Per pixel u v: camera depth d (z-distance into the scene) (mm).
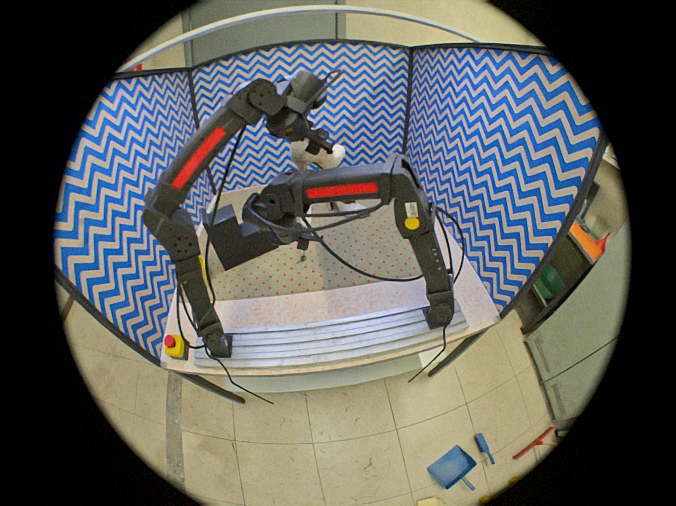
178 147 737
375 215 1013
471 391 1008
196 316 395
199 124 884
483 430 796
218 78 740
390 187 344
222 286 730
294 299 704
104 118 254
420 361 991
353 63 834
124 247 425
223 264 756
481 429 805
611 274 465
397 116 1079
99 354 922
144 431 648
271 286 737
